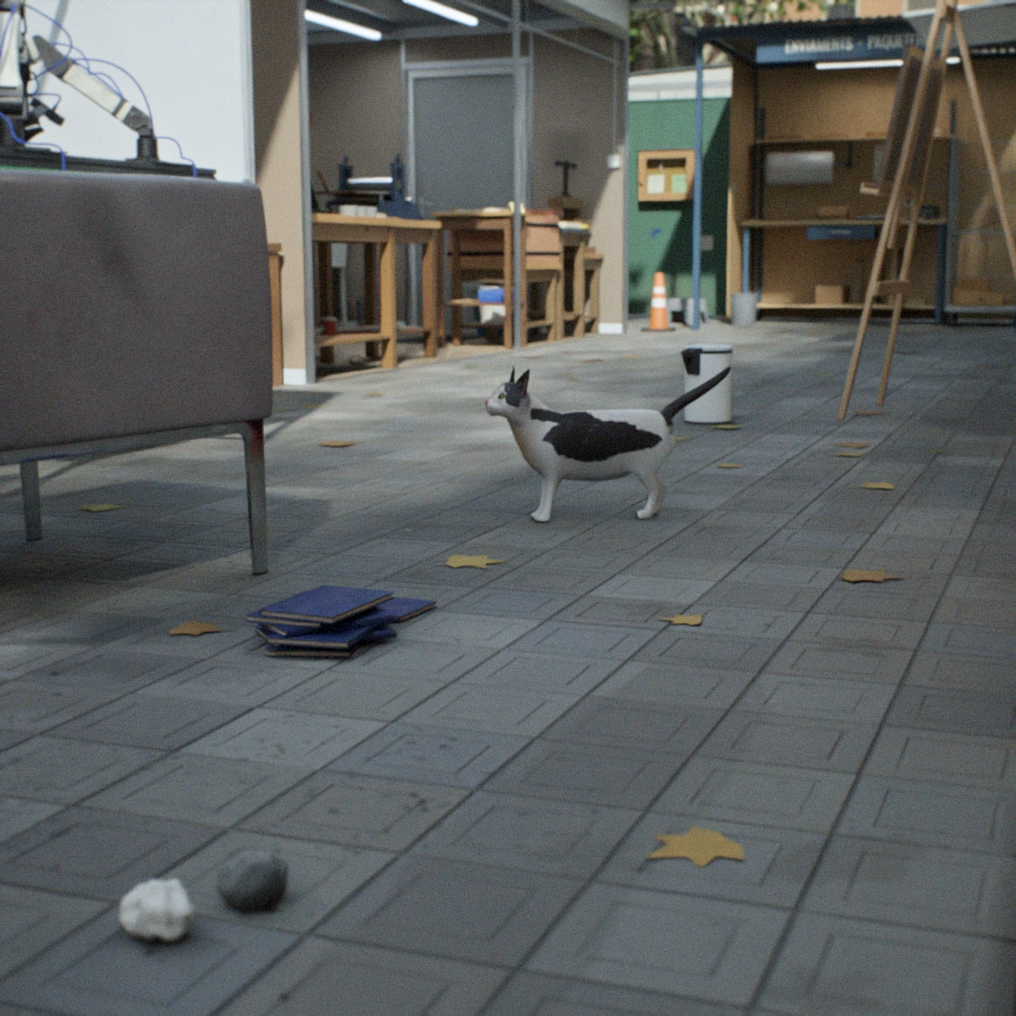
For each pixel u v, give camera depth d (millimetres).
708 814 1654
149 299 2599
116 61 4837
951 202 12968
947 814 1651
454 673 2220
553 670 2233
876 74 13934
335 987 1264
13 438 2397
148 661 2291
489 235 10342
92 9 4839
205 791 1731
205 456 4665
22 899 1440
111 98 4304
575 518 3532
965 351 9681
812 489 3960
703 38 12288
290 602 2383
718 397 5470
